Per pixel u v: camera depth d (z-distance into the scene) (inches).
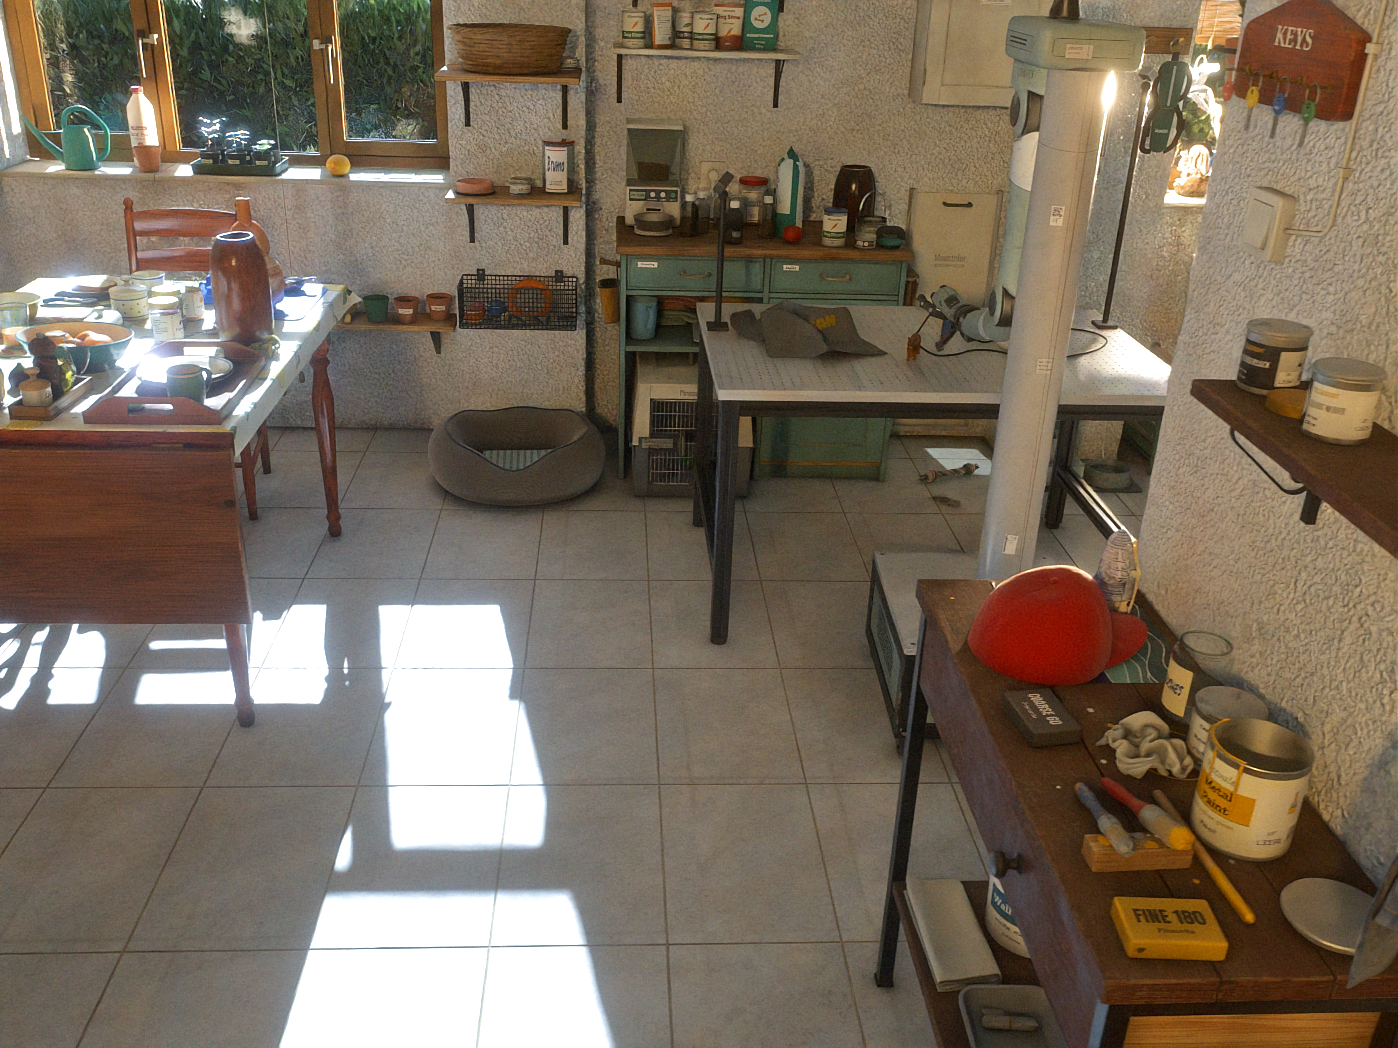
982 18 162.96
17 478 102.39
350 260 179.34
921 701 81.42
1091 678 68.61
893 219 181.37
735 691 126.77
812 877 101.92
